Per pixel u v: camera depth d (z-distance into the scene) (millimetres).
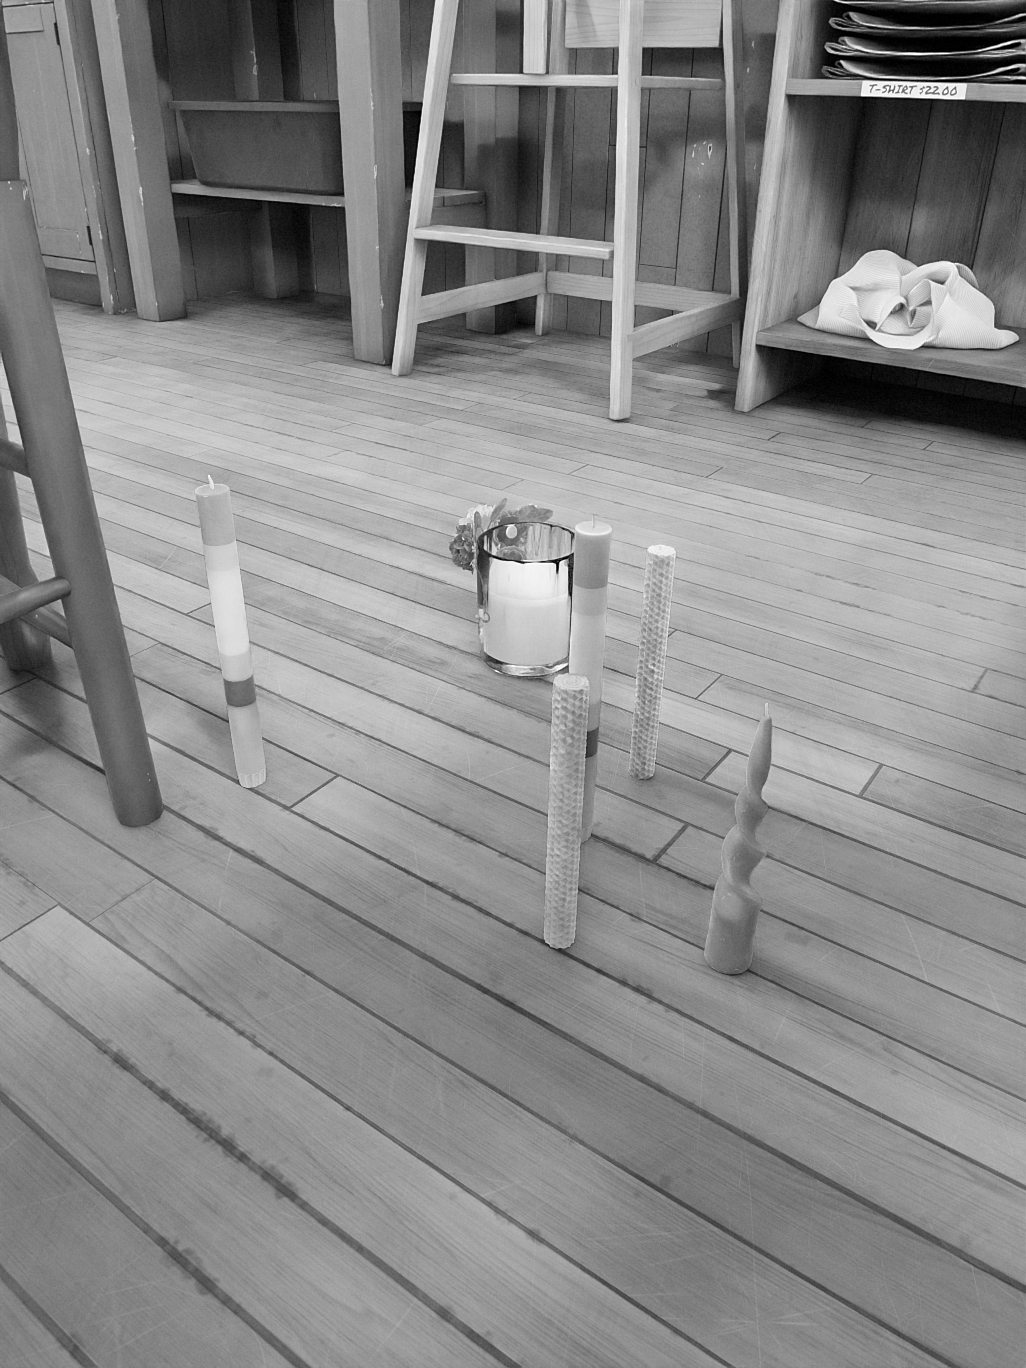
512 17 2052
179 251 2586
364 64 1800
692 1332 467
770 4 1846
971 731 914
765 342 1726
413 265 1873
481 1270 491
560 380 1973
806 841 778
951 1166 541
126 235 2361
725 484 1471
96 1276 485
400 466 1521
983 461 1584
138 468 1503
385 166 1897
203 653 1021
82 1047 603
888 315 1721
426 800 817
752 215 2023
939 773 857
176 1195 522
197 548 1248
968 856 764
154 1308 472
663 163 2085
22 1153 541
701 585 1174
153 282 2372
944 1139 556
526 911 709
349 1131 557
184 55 2428
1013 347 1662
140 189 2272
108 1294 477
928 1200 524
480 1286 485
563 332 2356
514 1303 478
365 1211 517
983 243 1791
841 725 920
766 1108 573
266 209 2576
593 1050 607
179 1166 537
